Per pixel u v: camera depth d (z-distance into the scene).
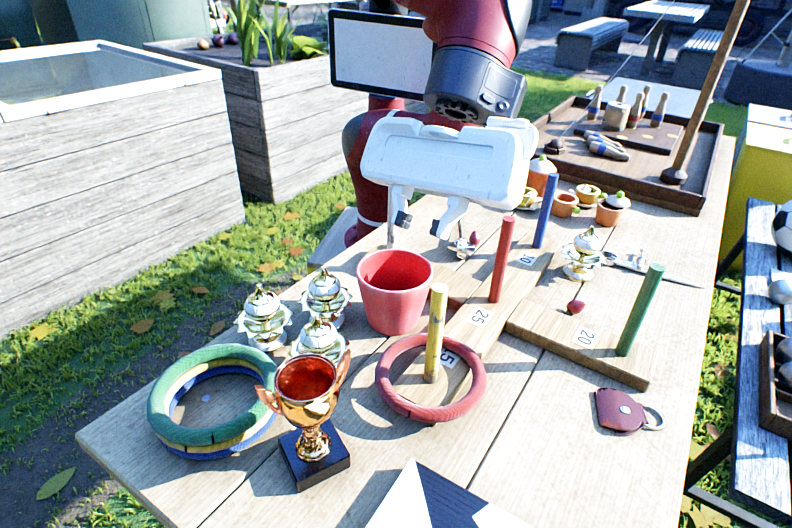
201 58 2.318
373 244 0.889
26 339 1.643
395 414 0.570
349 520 0.463
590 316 0.746
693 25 10.880
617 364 0.631
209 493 0.478
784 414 0.979
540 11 9.787
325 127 2.663
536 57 6.642
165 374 0.535
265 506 0.470
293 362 0.461
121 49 2.227
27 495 1.196
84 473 1.252
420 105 3.468
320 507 0.472
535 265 0.820
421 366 0.609
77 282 1.774
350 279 0.793
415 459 0.522
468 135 0.479
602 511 0.484
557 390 0.615
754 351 1.152
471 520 0.450
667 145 1.353
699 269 0.878
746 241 1.620
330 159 2.797
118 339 1.667
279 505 0.471
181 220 2.068
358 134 0.973
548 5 10.289
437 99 0.504
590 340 0.666
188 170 2.013
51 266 1.677
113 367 1.560
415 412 0.530
